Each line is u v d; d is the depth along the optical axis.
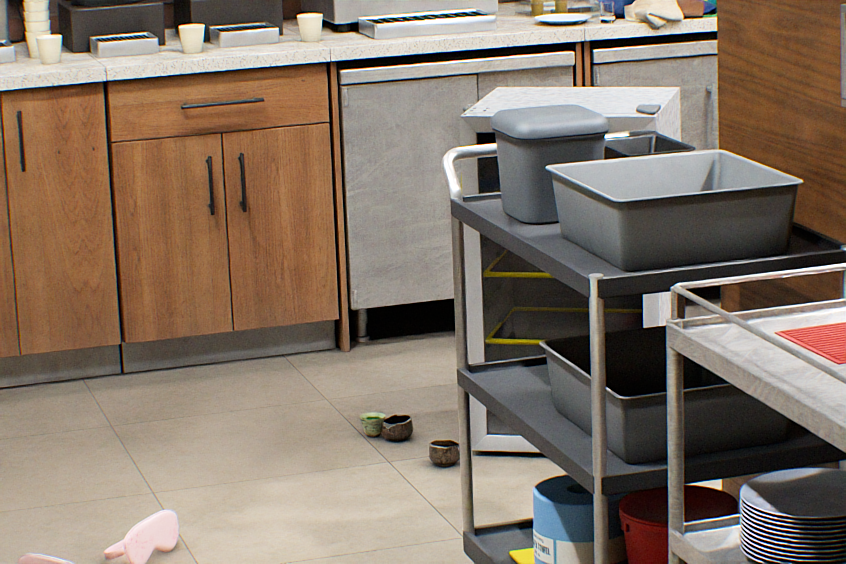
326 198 6.584
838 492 3.443
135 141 6.381
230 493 5.474
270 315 6.606
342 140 6.577
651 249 3.865
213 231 6.502
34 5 6.503
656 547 4.081
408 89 6.589
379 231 6.652
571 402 4.173
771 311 3.526
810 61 4.311
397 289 6.706
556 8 7.052
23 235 6.337
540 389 4.425
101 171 6.367
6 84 6.215
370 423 5.850
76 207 6.367
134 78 6.323
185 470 5.662
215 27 6.706
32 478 5.639
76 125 6.319
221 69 6.391
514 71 6.684
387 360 6.596
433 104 6.621
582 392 4.100
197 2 6.683
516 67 6.664
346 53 6.492
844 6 4.125
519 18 6.967
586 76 6.750
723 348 3.370
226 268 6.537
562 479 4.351
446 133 6.652
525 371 4.554
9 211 6.313
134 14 6.633
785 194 3.913
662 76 6.821
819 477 3.498
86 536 5.205
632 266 3.864
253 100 6.413
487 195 4.491
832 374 2.956
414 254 6.699
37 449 5.875
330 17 6.789
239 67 6.406
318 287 6.633
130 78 6.318
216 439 5.907
